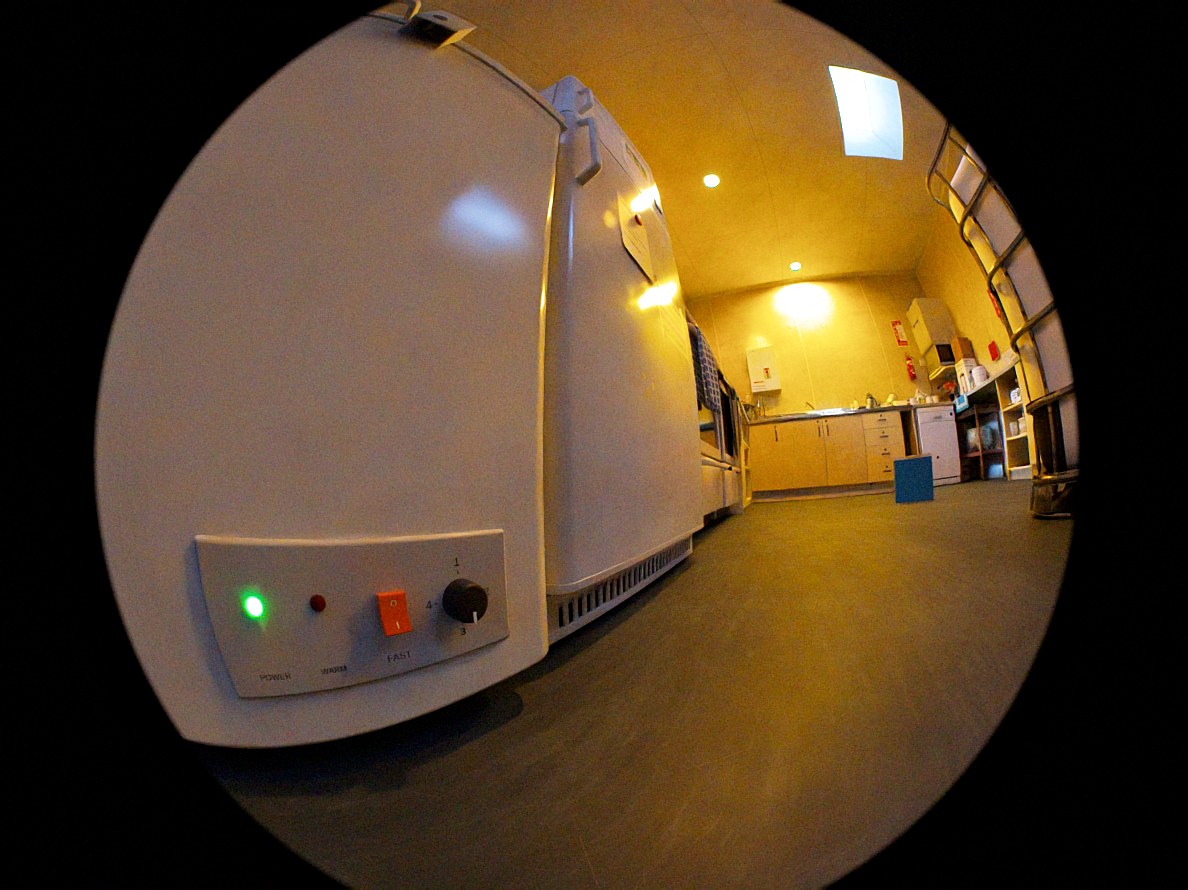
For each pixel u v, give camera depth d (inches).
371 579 4.70
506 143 8.27
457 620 6.18
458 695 5.80
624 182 22.95
